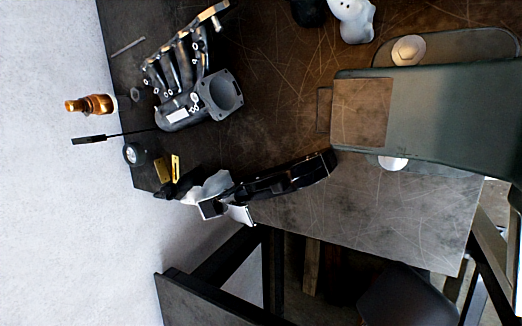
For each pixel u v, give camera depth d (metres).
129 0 0.486
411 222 0.346
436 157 0.217
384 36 0.300
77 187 0.595
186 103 0.390
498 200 1.007
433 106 0.211
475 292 0.997
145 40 0.496
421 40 0.268
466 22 0.261
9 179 0.485
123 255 0.727
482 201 1.035
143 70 0.458
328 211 0.405
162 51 0.402
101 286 0.679
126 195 0.711
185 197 0.413
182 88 0.429
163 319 0.815
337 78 0.247
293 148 0.403
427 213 0.333
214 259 0.906
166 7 0.447
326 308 1.608
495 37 0.241
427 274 1.015
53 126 0.538
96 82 0.603
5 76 0.463
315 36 0.338
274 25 0.361
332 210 0.400
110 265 0.694
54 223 0.562
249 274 1.491
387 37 0.299
